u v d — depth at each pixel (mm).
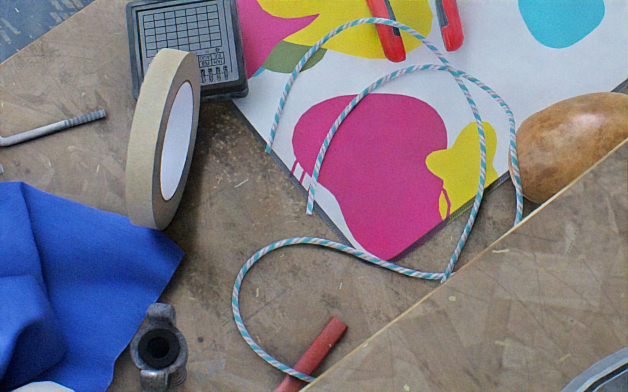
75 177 984
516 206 978
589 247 456
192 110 969
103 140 997
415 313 446
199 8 1019
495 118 1006
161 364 851
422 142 997
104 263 941
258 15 1041
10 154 991
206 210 974
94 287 945
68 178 983
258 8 1044
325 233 968
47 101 1010
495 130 1002
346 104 1010
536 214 461
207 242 964
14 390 876
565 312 446
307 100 1011
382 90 1015
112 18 1041
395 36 1016
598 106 947
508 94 1015
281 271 955
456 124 1004
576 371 438
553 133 939
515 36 1036
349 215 972
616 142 931
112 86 1016
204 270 955
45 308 898
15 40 1863
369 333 936
